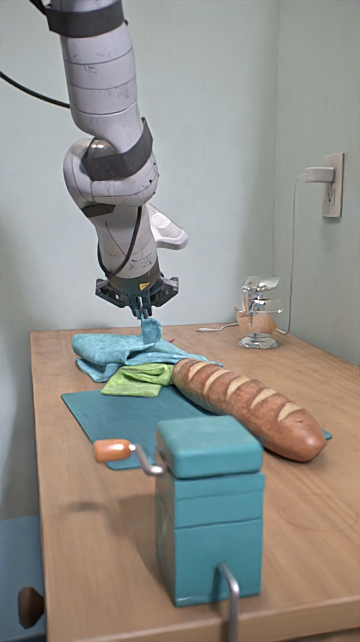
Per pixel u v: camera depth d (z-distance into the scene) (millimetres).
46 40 1271
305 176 1159
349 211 1116
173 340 1242
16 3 1246
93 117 629
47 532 509
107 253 816
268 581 443
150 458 654
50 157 1312
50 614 406
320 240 1229
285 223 1390
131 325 1418
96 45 579
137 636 389
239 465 404
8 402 1381
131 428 743
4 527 1040
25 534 1017
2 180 1297
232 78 1375
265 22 1371
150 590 432
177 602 411
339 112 1135
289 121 1346
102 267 857
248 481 408
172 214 1396
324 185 1191
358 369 1031
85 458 660
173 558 410
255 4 1359
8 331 1354
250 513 412
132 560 469
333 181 1153
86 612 408
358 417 793
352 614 426
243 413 706
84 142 698
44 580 447
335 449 687
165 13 1317
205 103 1371
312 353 1145
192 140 1378
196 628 398
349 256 1122
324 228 1211
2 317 1346
